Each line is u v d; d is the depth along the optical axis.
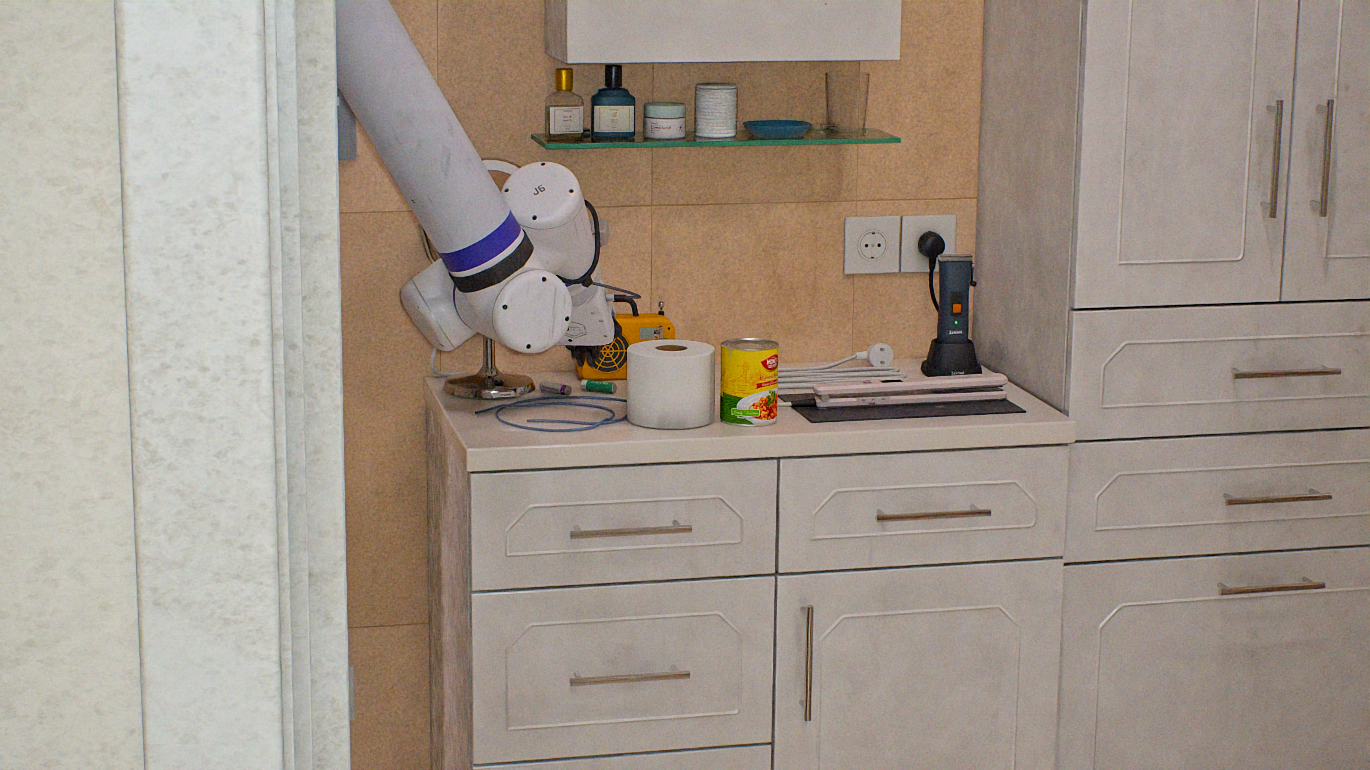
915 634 3.232
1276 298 3.291
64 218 1.174
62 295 1.181
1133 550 3.324
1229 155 3.230
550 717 3.139
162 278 1.177
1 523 1.198
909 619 3.225
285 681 1.247
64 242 1.176
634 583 3.132
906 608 3.221
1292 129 3.245
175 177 1.168
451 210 2.772
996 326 3.508
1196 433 3.307
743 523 3.140
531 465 3.056
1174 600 3.354
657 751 3.193
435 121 2.739
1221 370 3.296
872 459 3.164
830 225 3.527
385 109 2.717
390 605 3.498
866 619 3.211
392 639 3.510
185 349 1.187
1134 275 3.236
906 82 3.506
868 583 3.200
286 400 1.251
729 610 3.164
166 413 1.191
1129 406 3.274
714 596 3.155
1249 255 3.268
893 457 3.170
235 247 1.181
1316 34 3.221
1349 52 3.238
